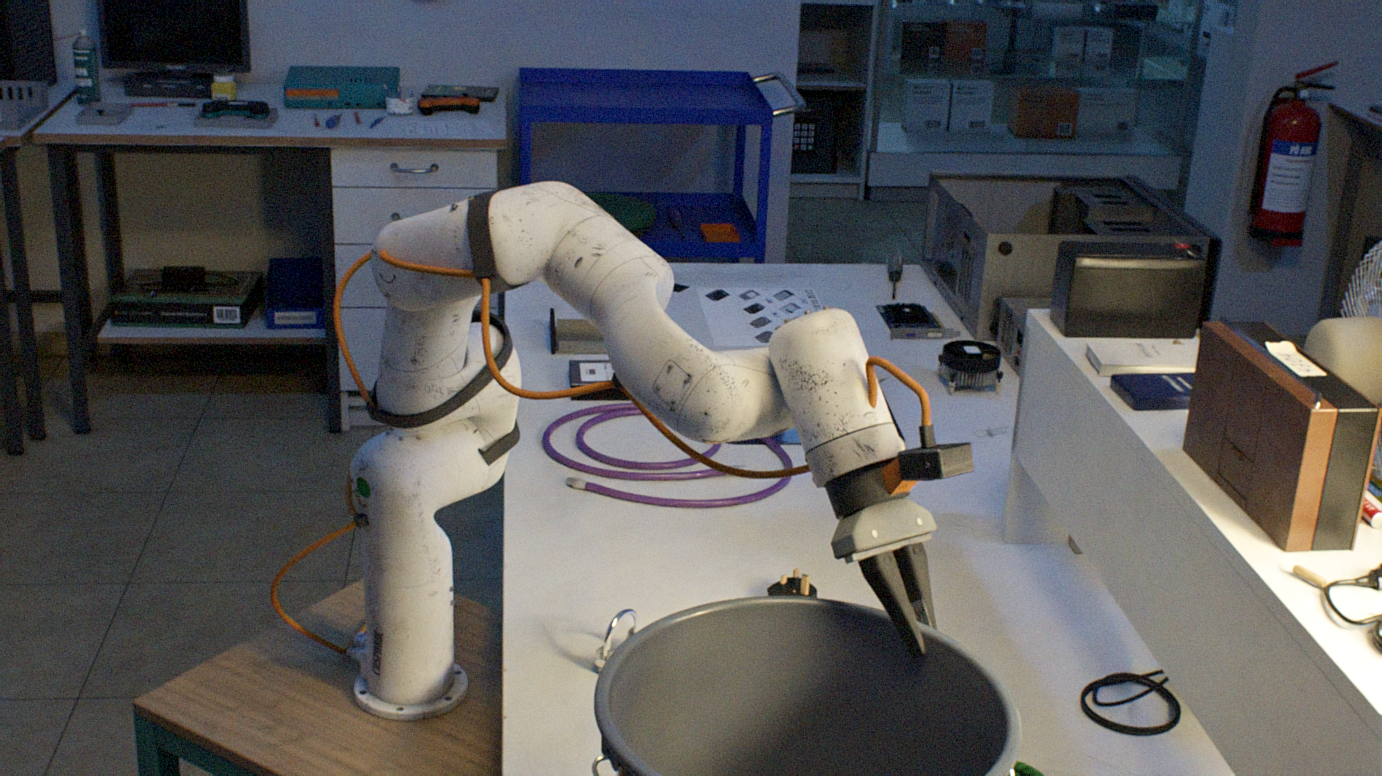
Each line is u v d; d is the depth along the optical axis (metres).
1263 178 4.805
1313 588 1.360
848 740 1.380
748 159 4.761
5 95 4.181
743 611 1.358
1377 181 4.962
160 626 3.401
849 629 1.359
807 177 6.611
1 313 4.009
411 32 4.545
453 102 4.310
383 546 1.776
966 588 1.976
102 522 3.821
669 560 2.015
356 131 4.084
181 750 1.827
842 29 6.887
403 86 4.592
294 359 4.816
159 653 3.305
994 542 2.091
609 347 1.417
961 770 1.295
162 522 3.832
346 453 4.222
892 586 1.319
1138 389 1.717
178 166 4.620
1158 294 1.888
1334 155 4.920
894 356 2.698
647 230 4.472
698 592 1.944
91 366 4.710
